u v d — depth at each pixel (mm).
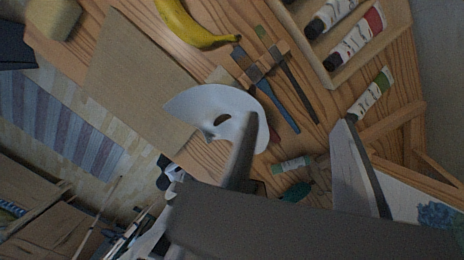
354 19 173
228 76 191
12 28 613
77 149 1189
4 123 1043
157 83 212
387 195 206
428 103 242
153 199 1550
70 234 1284
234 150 72
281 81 228
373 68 210
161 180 907
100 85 210
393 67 207
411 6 168
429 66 200
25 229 1051
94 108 983
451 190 124
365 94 219
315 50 197
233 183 59
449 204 115
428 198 135
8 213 990
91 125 1060
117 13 161
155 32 189
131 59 192
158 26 185
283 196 342
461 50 150
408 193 160
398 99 235
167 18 158
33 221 1121
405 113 229
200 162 315
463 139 217
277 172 296
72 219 1371
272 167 300
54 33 163
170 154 283
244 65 185
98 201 1638
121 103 227
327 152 296
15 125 1051
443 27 152
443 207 123
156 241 400
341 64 187
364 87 227
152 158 1231
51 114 998
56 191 1318
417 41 192
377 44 181
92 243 1383
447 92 198
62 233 1239
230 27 188
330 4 148
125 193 1517
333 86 201
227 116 260
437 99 221
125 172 1335
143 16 178
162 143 269
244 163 67
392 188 184
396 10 156
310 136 280
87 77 203
